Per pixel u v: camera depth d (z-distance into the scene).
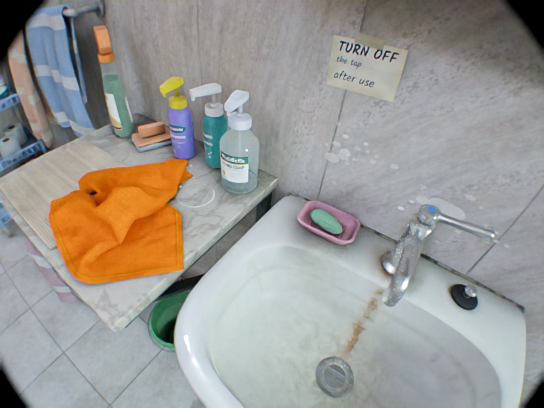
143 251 0.404
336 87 0.406
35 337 1.017
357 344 0.493
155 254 0.405
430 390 0.431
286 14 0.381
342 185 0.500
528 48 0.247
